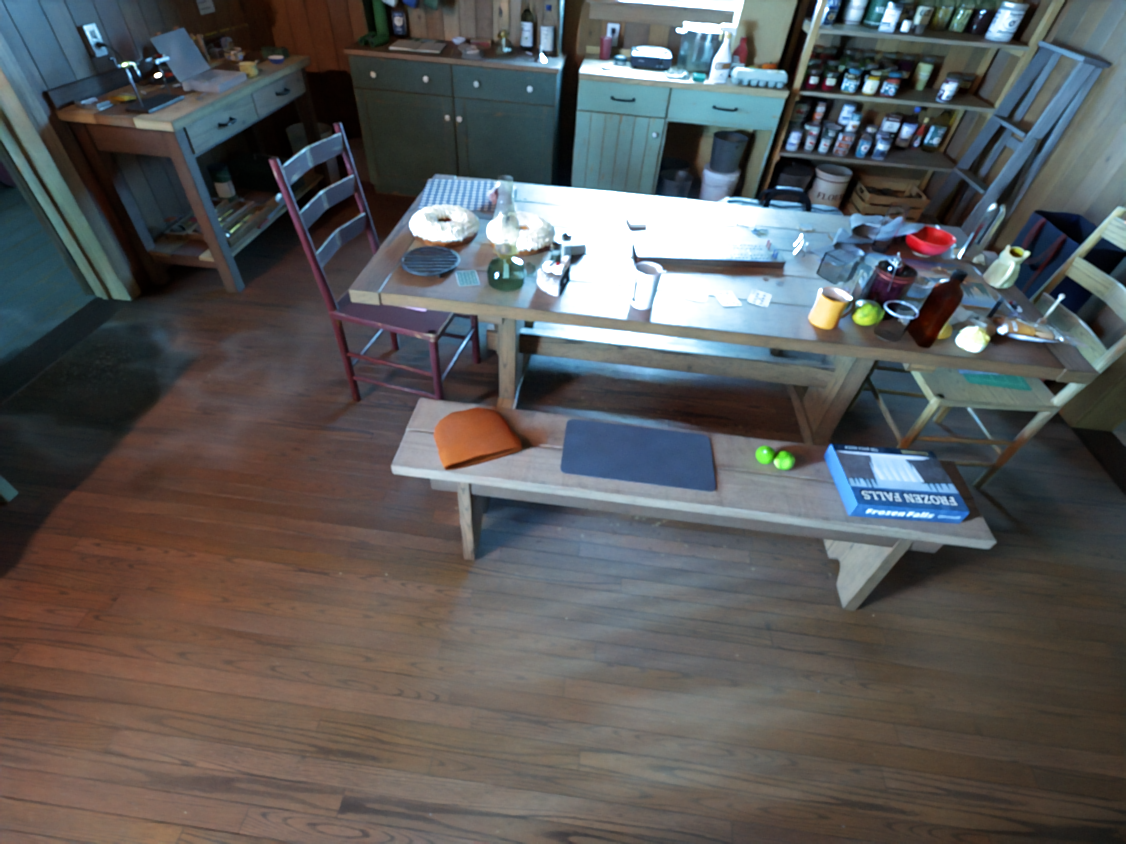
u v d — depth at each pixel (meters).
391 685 1.515
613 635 1.653
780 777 1.407
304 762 1.372
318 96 3.880
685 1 3.325
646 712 1.501
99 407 2.218
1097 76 2.545
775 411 2.432
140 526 1.833
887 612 1.758
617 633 1.658
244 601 1.665
